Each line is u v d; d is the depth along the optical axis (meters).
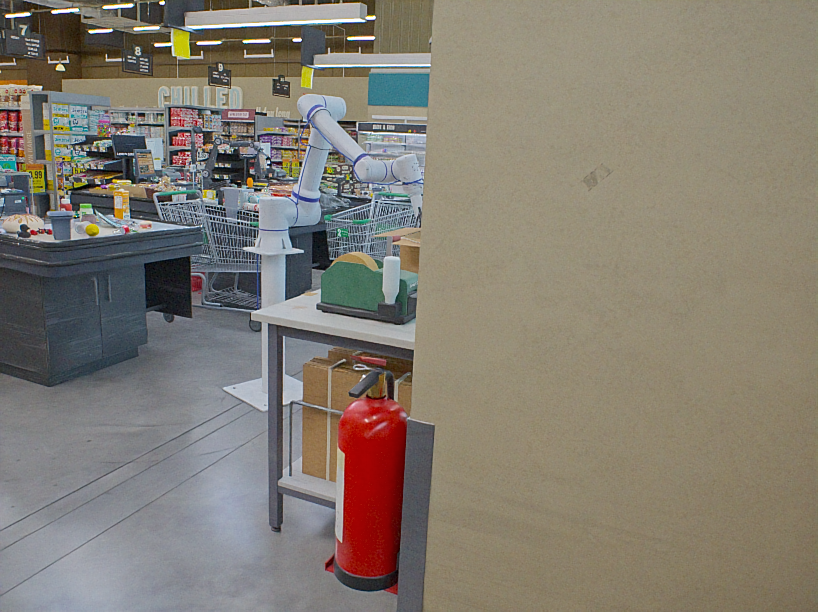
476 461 1.126
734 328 0.913
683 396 0.961
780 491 0.931
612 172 0.938
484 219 1.032
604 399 1.012
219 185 5.325
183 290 4.306
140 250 3.678
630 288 0.961
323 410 2.296
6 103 9.678
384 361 1.237
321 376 2.269
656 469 1.000
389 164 3.017
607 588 1.074
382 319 2.122
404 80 14.720
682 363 0.952
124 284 3.935
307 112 3.161
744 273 0.893
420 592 1.229
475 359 1.087
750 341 0.908
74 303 3.612
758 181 0.863
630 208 0.938
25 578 2.032
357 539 1.253
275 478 2.327
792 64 0.819
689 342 0.942
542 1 0.929
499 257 1.034
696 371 0.946
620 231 0.951
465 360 1.095
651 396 0.981
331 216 5.363
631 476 1.019
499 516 1.130
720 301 0.914
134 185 5.876
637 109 0.907
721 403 0.941
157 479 2.701
